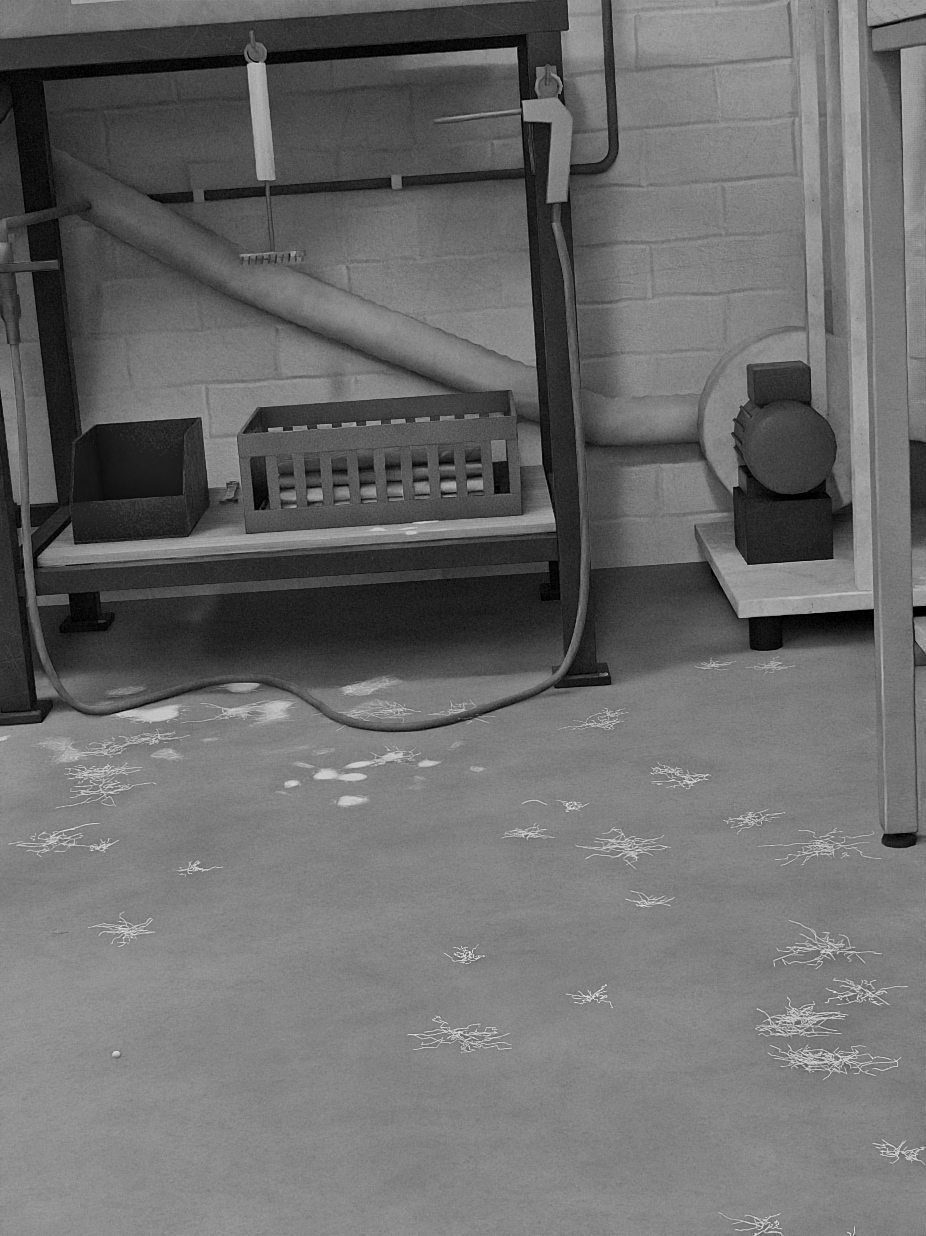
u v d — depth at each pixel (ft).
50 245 10.104
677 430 10.602
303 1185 4.836
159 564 8.792
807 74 9.743
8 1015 5.902
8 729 8.812
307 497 9.179
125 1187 4.886
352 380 10.871
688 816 7.146
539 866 6.773
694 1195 4.670
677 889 6.491
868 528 9.049
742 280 10.756
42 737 8.657
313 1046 5.564
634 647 9.423
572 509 8.722
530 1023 5.611
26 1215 4.790
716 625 9.712
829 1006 5.585
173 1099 5.315
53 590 8.816
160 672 9.575
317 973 6.042
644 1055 5.374
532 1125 5.045
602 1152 4.891
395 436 9.002
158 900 6.711
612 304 10.783
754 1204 4.614
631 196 10.663
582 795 7.443
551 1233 4.554
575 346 8.461
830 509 9.703
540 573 11.069
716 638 9.478
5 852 7.273
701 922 6.217
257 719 8.697
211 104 10.564
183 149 10.613
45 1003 5.967
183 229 10.389
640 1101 5.128
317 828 7.292
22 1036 5.756
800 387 9.743
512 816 7.273
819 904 6.291
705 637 9.510
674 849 6.840
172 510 9.098
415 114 10.574
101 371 10.861
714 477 10.982
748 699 8.483
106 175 10.396
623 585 10.656
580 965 5.967
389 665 9.412
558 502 8.715
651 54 10.509
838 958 5.890
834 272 10.181
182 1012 5.839
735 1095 5.124
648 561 11.081
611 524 11.037
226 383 10.875
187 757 8.234
